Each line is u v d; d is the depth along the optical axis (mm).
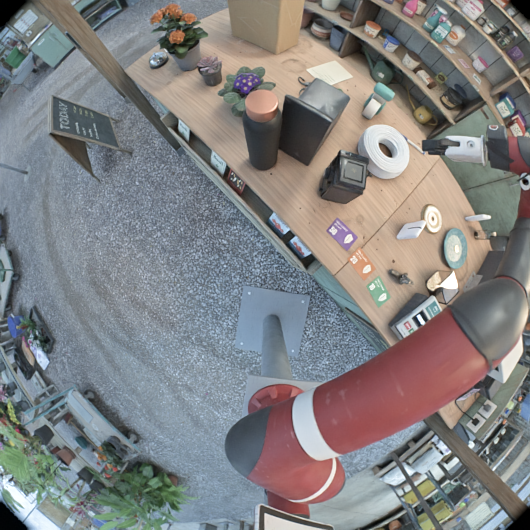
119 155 1437
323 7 885
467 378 133
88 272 1489
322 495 216
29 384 1557
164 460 1607
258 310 1504
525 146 156
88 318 1506
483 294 161
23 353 1505
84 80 1353
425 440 1508
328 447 182
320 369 1548
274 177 566
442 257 584
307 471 224
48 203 1442
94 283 1494
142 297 1506
